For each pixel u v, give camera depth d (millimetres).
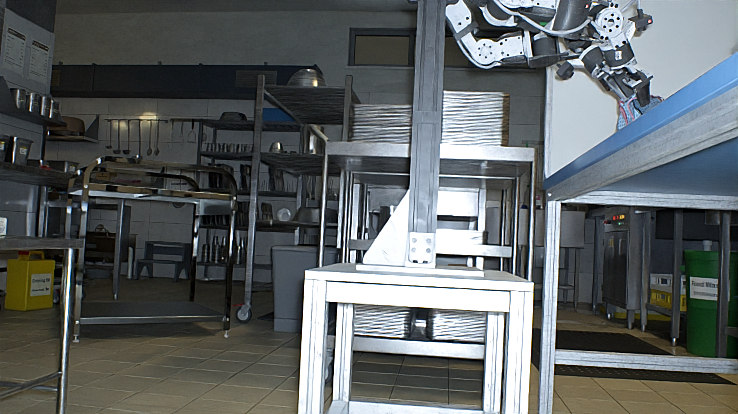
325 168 2209
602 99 1948
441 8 1300
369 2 6370
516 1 1135
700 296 3193
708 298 3155
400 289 1087
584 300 6183
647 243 4099
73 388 1960
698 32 1921
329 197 6099
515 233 2597
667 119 838
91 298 4440
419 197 1283
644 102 1259
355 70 6605
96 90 6625
